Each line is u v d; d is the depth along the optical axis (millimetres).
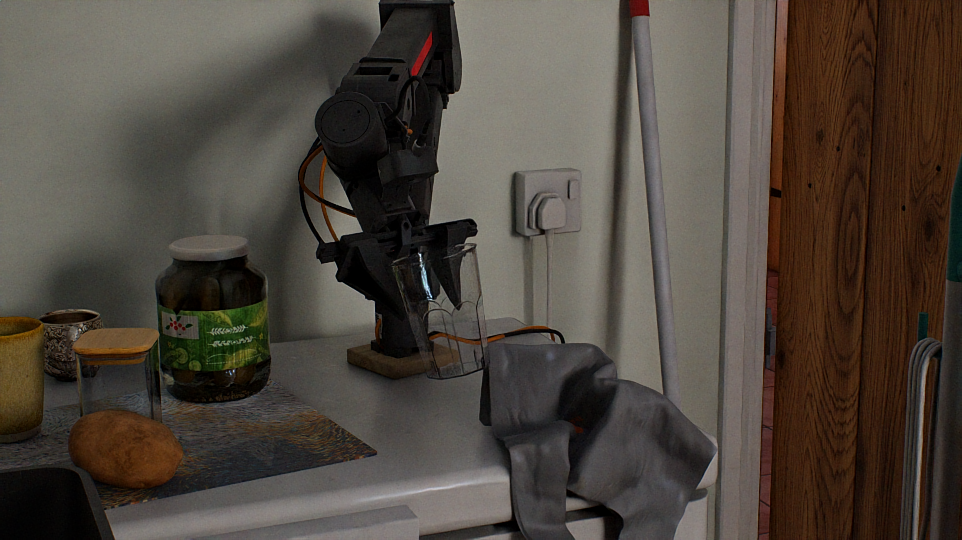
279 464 1327
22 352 1372
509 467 1325
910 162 1829
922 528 1458
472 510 1311
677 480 1377
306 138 1824
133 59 1724
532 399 1399
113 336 1363
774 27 2035
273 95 1797
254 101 1789
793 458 2128
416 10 1647
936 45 1765
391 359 1609
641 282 2052
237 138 1790
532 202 1920
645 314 2065
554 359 1395
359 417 1464
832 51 1952
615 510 1343
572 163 1973
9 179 1697
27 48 1676
